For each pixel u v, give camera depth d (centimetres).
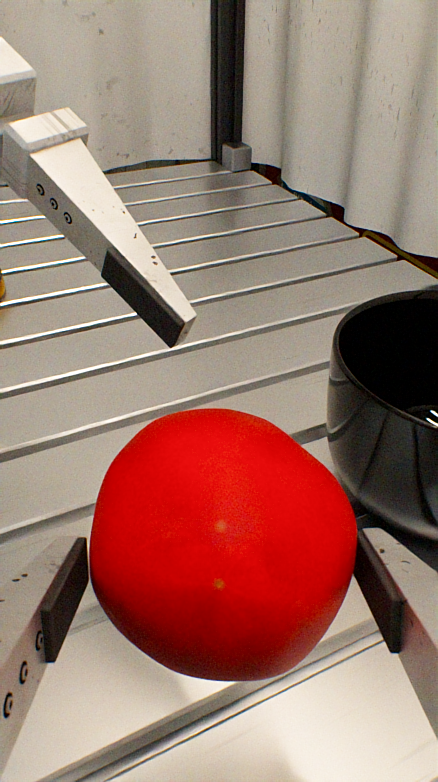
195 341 42.1
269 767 20.5
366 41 51.8
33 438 33.7
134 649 23.8
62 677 22.8
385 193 56.4
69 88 67.2
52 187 17.8
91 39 64.8
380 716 21.8
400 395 33.0
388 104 52.5
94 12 63.7
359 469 25.8
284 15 65.5
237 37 67.6
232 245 55.6
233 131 73.8
